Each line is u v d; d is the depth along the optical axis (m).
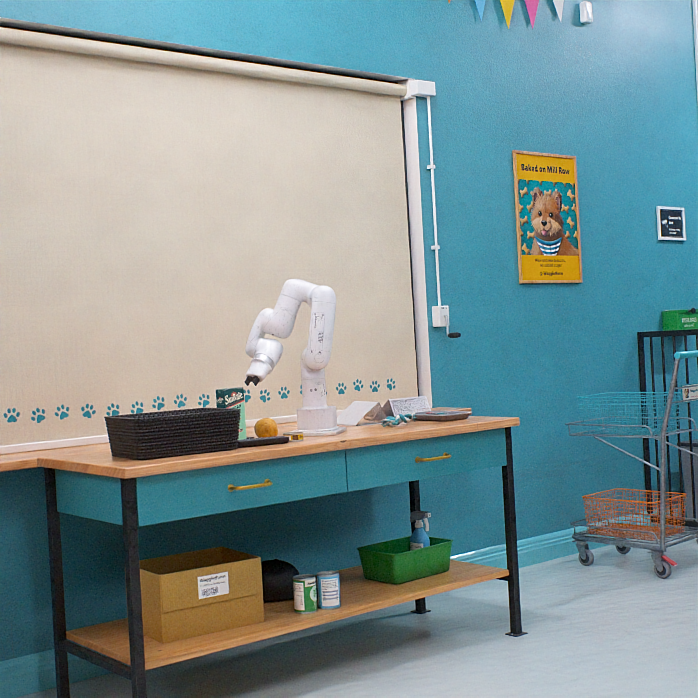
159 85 3.965
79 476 3.197
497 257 4.980
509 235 5.035
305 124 4.382
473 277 4.878
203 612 3.224
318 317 3.505
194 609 3.207
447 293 4.773
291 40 4.273
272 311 3.600
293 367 4.297
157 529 3.842
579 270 5.332
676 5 5.928
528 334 5.098
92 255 3.773
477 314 4.887
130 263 3.864
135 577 2.939
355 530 4.409
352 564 4.394
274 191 4.271
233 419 3.220
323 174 4.430
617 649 3.648
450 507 4.748
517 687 3.315
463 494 4.801
